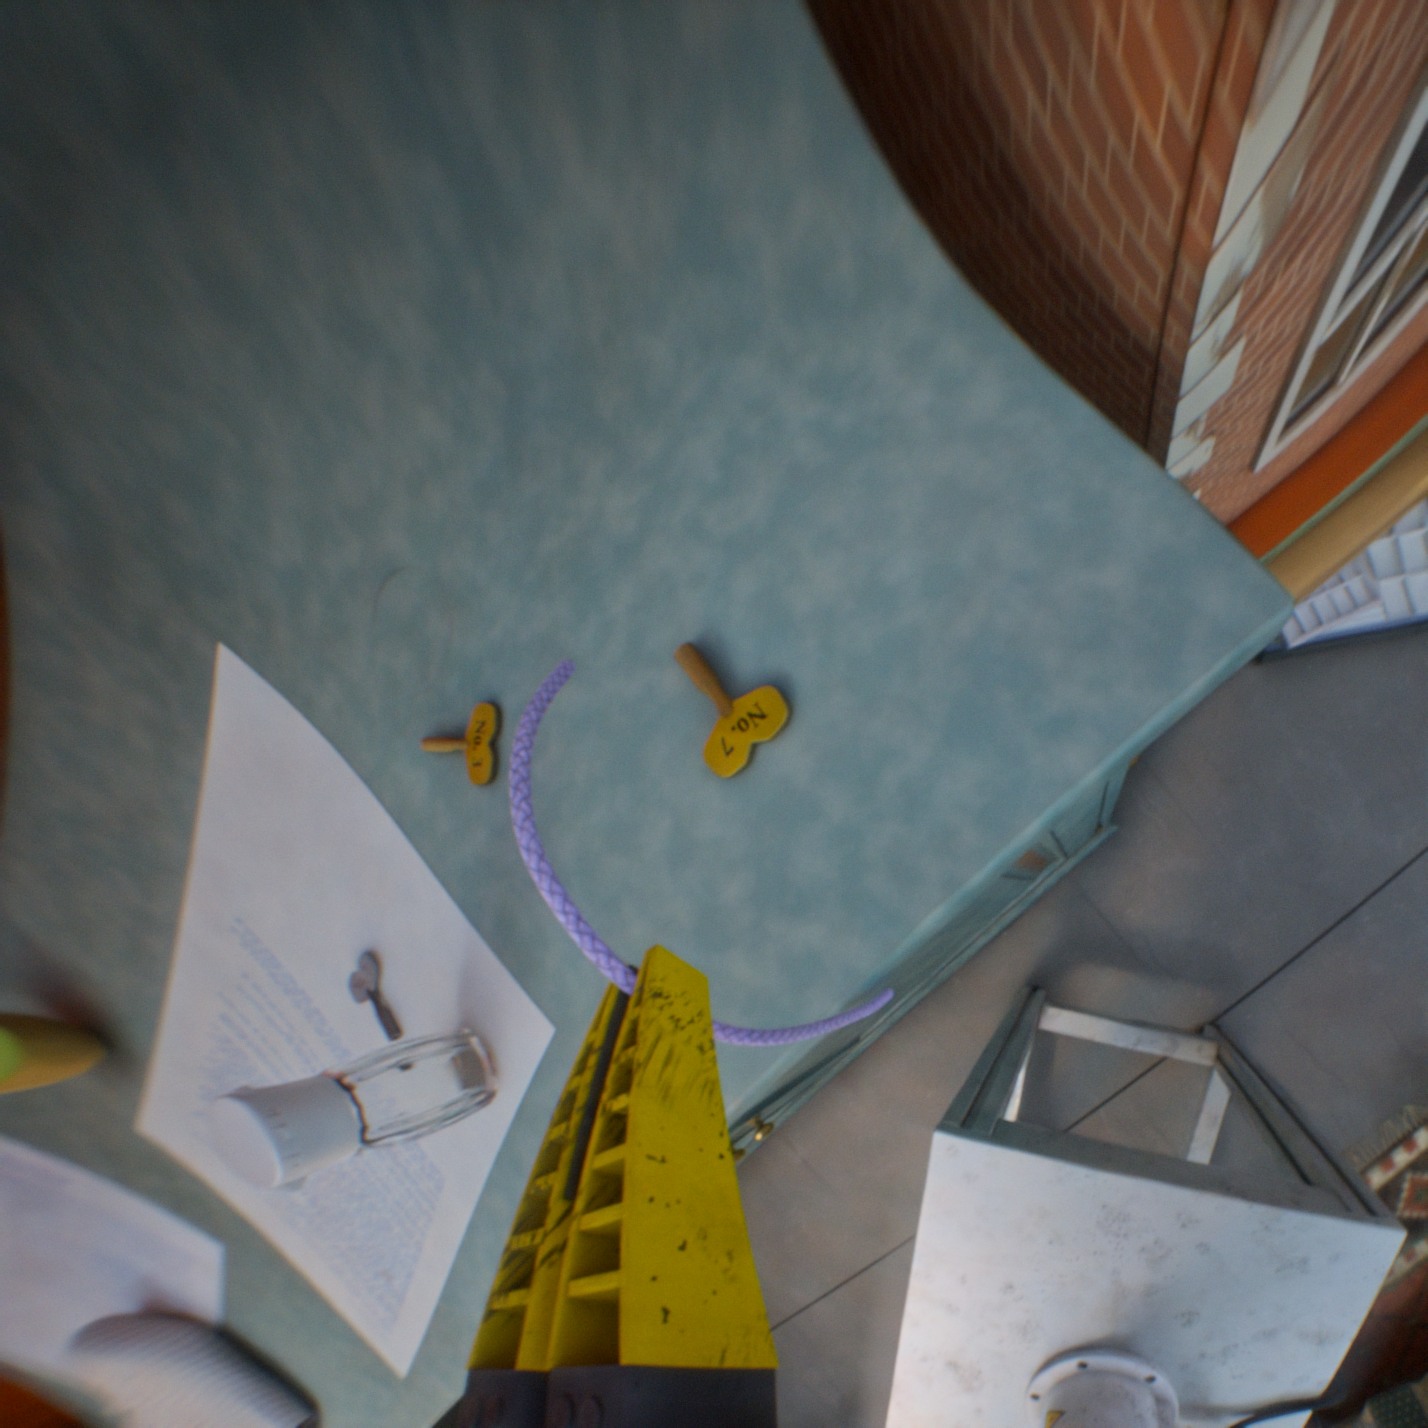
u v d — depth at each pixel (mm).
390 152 169
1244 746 864
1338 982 914
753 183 148
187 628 234
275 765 244
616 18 148
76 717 263
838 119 141
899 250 143
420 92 163
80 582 239
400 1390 367
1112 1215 403
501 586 196
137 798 271
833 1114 1154
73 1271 421
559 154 158
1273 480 308
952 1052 1076
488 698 208
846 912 198
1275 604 150
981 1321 445
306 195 177
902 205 141
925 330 147
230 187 182
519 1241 85
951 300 144
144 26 177
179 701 247
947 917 203
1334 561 342
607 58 150
